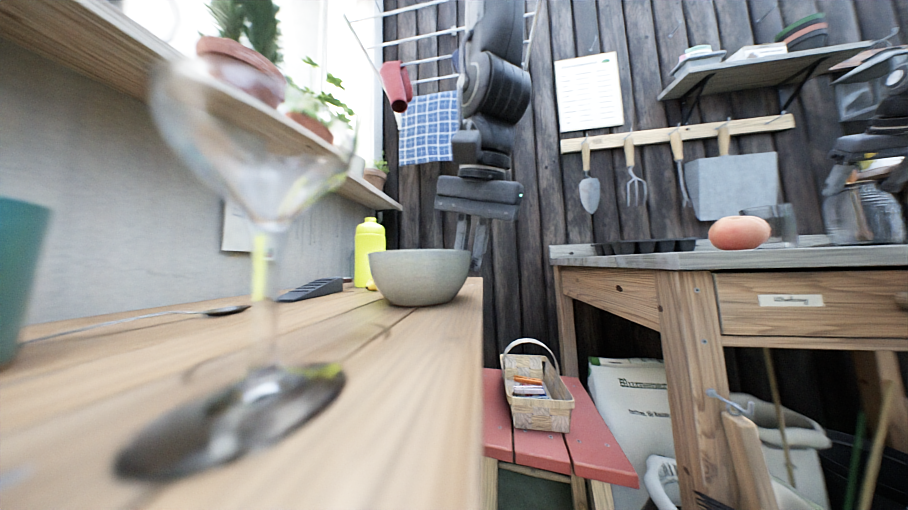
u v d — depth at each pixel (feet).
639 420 1.942
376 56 3.337
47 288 0.761
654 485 1.380
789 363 2.335
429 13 3.478
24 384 0.330
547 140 2.978
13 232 0.371
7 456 0.199
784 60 2.249
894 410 1.993
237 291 1.347
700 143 2.675
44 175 0.765
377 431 0.217
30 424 0.244
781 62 2.271
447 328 0.553
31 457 0.198
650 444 1.879
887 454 1.933
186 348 0.464
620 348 2.606
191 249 1.143
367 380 0.314
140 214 0.977
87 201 0.846
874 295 0.876
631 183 2.754
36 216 0.398
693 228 2.600
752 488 0.801
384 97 3.561
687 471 0.982
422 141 2.936
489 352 2.855
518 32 0.754
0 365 0.371
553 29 3.124
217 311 0.750
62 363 0.404
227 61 1.146
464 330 0.533
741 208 2.411
